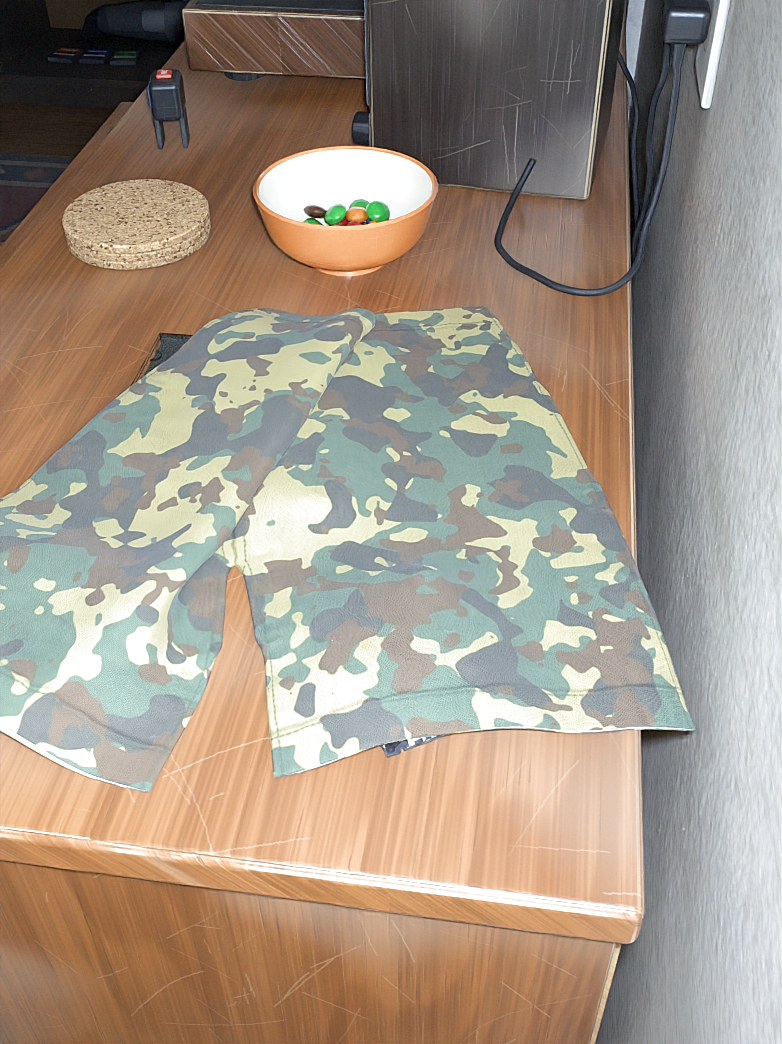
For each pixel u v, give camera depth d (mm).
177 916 466
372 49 772
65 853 428
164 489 549
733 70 578
